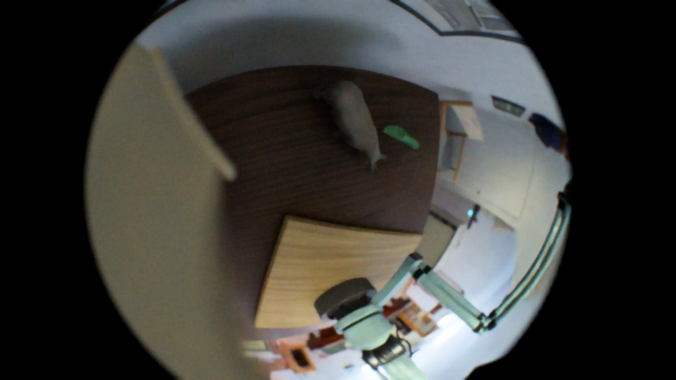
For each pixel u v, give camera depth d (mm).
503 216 672
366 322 227
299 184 214
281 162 194
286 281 246
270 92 156
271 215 213
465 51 141
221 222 184
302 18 167
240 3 57
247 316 274
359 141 172
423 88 244
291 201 218
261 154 180
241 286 233
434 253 869
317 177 221
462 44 118
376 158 191
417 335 2761
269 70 143
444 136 989
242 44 214
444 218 868
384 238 310
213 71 293
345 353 2738
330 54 414
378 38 263
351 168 238
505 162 612
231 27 120
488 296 935
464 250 1854
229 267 210
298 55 394
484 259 1349
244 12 89
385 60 443
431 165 331
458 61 225
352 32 244
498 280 852
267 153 183
